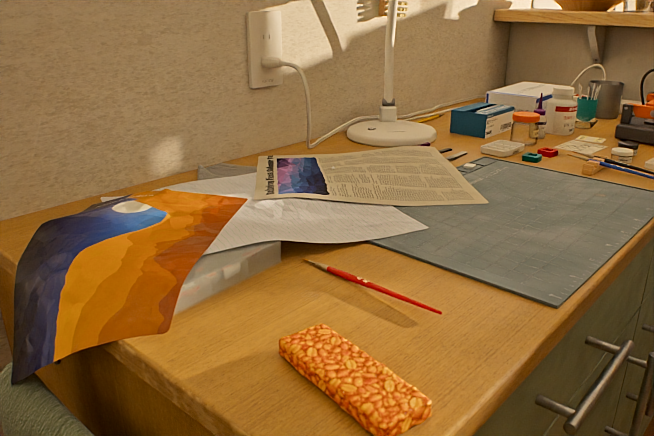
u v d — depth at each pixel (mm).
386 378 383
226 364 423
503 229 657
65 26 699
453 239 631
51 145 722
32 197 720
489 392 392
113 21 743
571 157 953
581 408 495
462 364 421
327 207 704
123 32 757
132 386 486
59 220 627
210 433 410
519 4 1579
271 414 372
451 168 868
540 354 453
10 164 690
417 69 1285
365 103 1176
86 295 505
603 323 649
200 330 466
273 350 439
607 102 1233
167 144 850
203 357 431
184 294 522
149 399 468
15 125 683
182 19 818
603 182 819
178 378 407
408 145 1011
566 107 1080
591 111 1203
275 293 523
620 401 881
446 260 581
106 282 507
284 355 424
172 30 810
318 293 523
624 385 872
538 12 1402
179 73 836
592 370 673
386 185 780
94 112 754
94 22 725
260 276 555
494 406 401
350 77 1121
